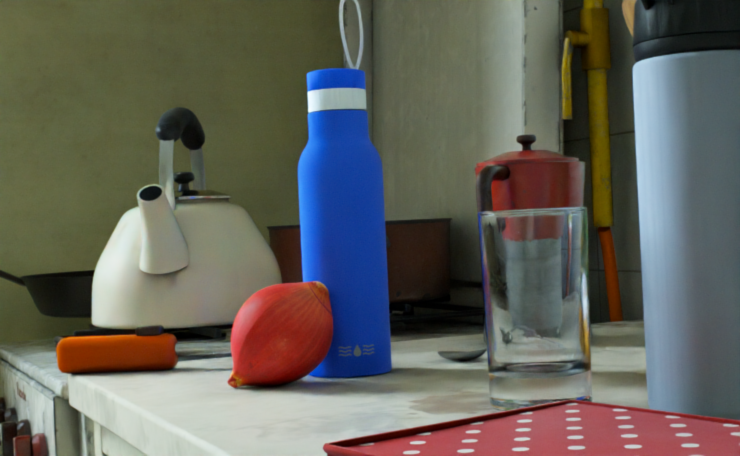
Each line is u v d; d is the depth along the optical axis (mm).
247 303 843
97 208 1614
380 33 1691
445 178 1505
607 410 624
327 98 887
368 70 1711
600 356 939
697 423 575
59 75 1596
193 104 1672
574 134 1361
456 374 869
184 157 1665
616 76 1283
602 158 1250
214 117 1685
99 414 887
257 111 1711
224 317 1148
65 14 1601
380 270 890
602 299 1324
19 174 1572
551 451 524
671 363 629
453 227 1484
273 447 612
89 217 1609
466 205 1454
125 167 1631
